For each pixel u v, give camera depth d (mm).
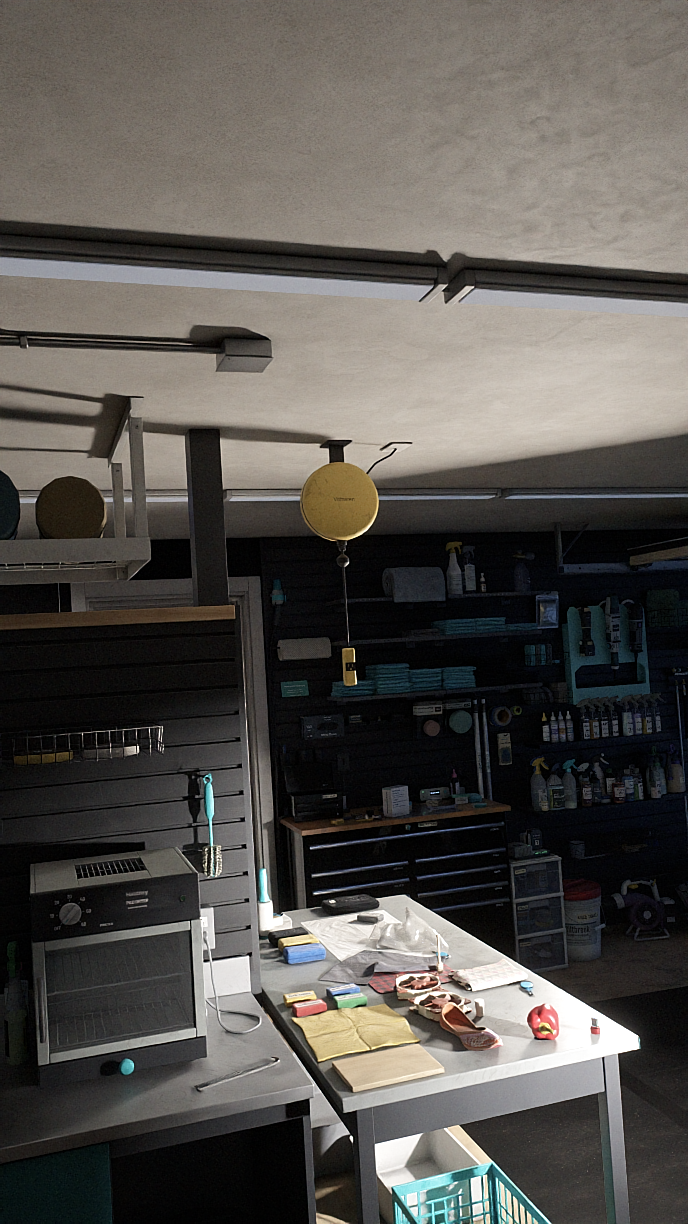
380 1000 2587
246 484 3671
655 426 3076
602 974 5142
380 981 2728
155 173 1296
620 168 1360
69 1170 1914
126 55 1041
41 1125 1952
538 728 5792
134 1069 2154
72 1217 1910
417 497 4027
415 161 1305
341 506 2982
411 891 4988
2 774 2509
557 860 5309
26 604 4935
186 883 2214
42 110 1134
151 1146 1983
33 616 2545
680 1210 3000
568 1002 2493
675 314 1898
